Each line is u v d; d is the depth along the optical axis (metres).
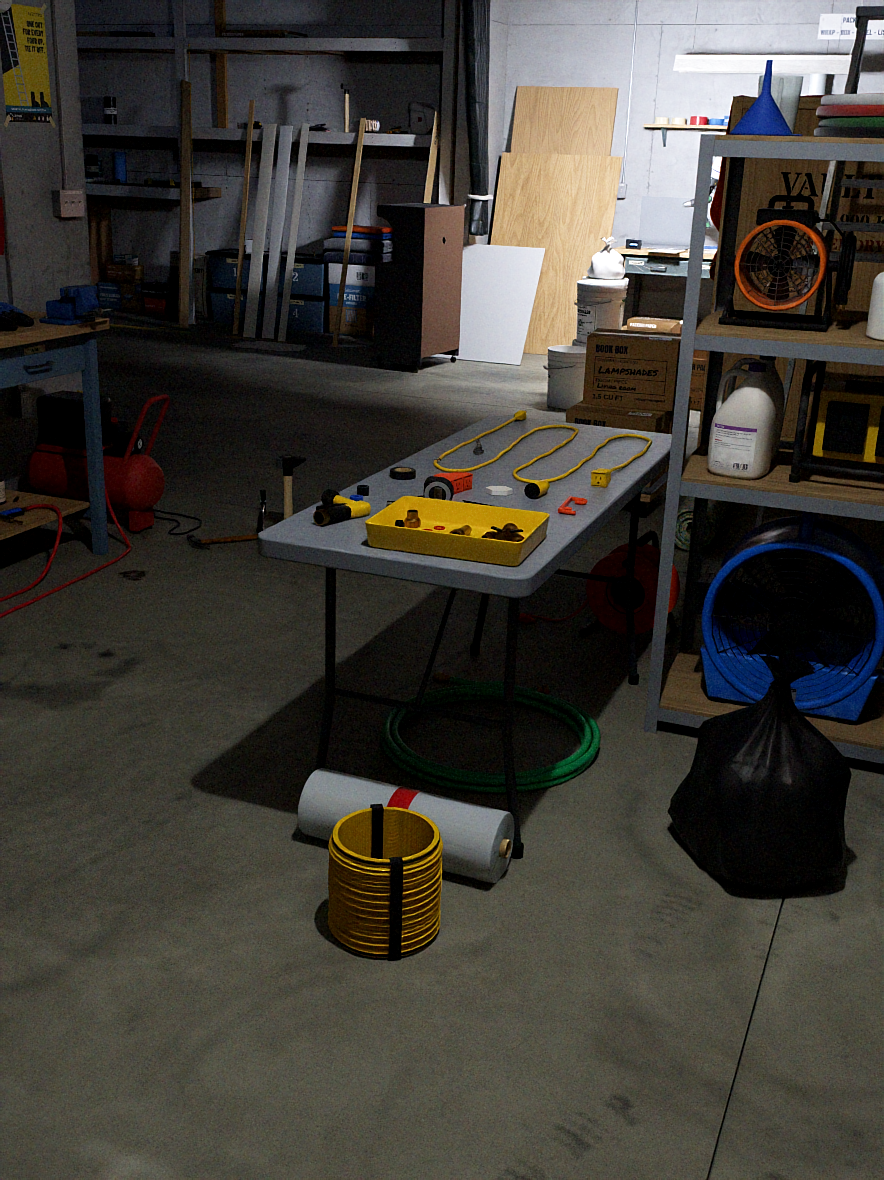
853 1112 2.160
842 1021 2.385
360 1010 2.367
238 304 10.469
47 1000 2.366
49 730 3.432
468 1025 2.337
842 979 2.507
